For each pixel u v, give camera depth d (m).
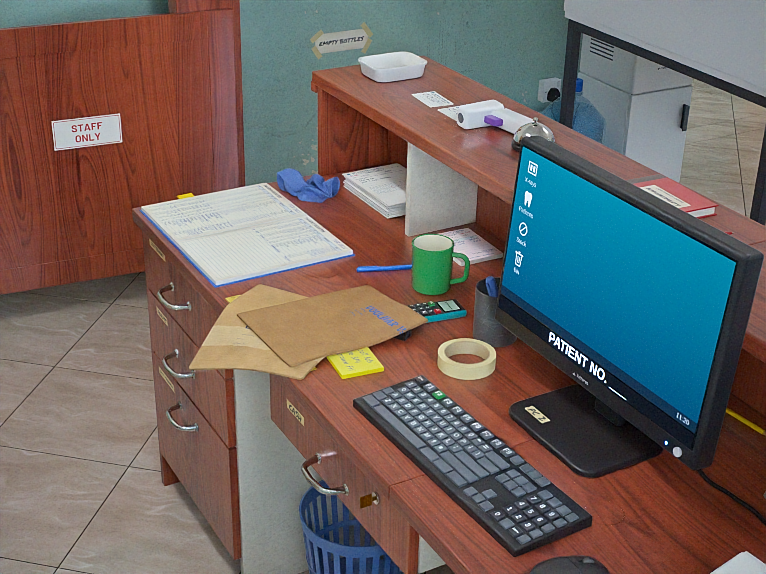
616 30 3.795
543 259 1.897
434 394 1.946
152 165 3.638
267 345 2.102
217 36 3.540
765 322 1.709
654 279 1.679
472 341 2.099
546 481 1.741
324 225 2.584
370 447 1.849
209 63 3.567
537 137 1.908
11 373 3.445
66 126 3.478
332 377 2.030
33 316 3.750
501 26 4.522
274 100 4.175
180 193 3.715
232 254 2.421
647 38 3.673
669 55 3.610
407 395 1.946
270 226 2.547
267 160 4.261
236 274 2.342
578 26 3.988
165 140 3.620
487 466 1.776
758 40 3.271
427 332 2.175
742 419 1.929
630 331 1.738
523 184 1.917
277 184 2.785
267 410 2.468
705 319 1.602
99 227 3.656
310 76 4.206
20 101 3.393
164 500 2.935
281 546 2.646
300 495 2.611
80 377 3.435
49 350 3.566
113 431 3.196
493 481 1.750
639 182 2.123
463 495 1.723
